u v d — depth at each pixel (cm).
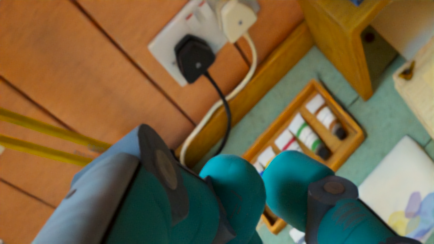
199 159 65.5
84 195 5.2
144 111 56.7
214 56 53.0
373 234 9.4
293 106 59.4
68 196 5.5
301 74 62.9
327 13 46.2
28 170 51.0
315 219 11.3
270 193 12.8
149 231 5.4
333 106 56.6
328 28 49.9
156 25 49.2
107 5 43.9
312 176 11.9
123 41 48.0
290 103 59.2
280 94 63.3
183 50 50.3
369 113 55.0
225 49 57.8
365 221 10.0
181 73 53.2
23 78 43.1
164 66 52.6
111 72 49.8
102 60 48.0
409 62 50.9
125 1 44.9
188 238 8.4
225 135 63.6
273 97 63.7
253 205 10.4
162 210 6.3
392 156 49.5
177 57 51.4
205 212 8.8
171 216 6.8
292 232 53.3
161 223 6.0
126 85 52.3
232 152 63.4
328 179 12.0
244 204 10.2
